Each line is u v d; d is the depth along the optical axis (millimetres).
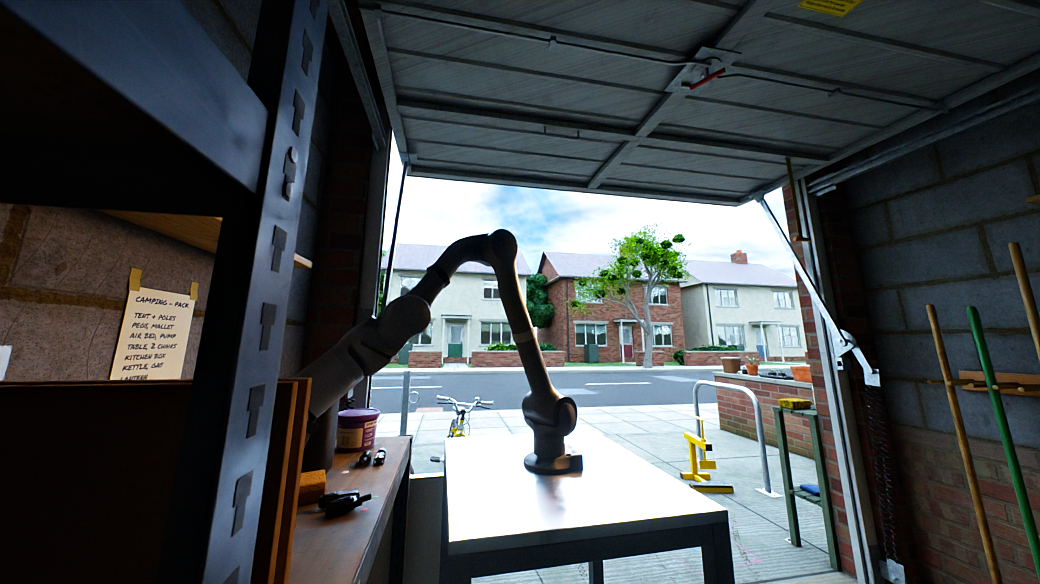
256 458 156
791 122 1508
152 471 216
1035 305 1168
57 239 461
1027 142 1320
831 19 1027
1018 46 1115
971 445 1429
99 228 516
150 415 221
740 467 3158
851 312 1776
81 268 493
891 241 1718
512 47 1132
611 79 1267
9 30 110
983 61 1172
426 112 1400
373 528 459
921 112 1412
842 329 1770
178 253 666
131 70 92
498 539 424
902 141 1692
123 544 207
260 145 153
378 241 1410
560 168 1922
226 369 169
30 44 115
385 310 556
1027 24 1039
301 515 491
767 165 1875
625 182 2066
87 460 211
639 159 1822
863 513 1601
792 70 1220
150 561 207
